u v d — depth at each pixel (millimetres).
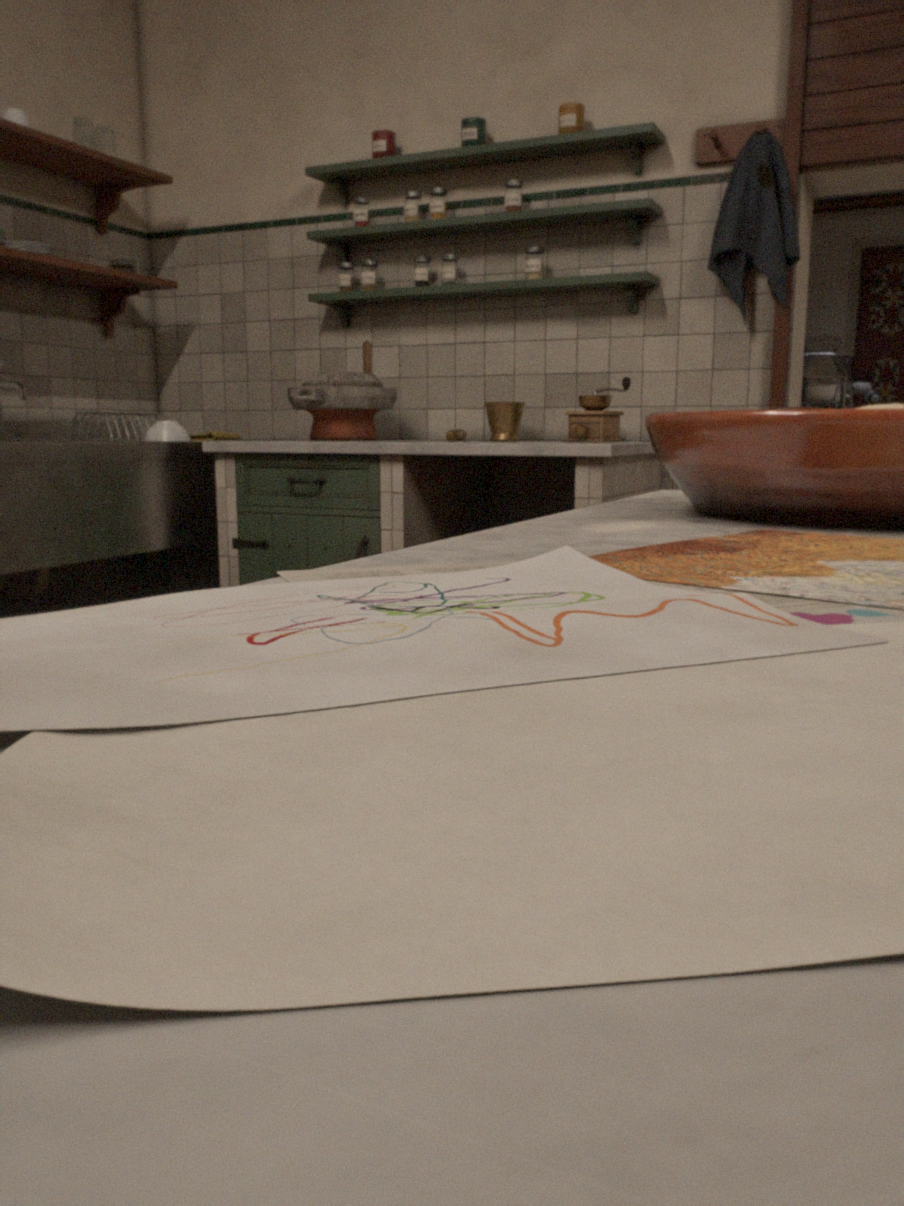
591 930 143
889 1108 107
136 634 339
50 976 123
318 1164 98
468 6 2941
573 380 2979
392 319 3199
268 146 3295
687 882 158
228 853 168
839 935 140
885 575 493
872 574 496
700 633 343
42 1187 95
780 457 721
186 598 423
